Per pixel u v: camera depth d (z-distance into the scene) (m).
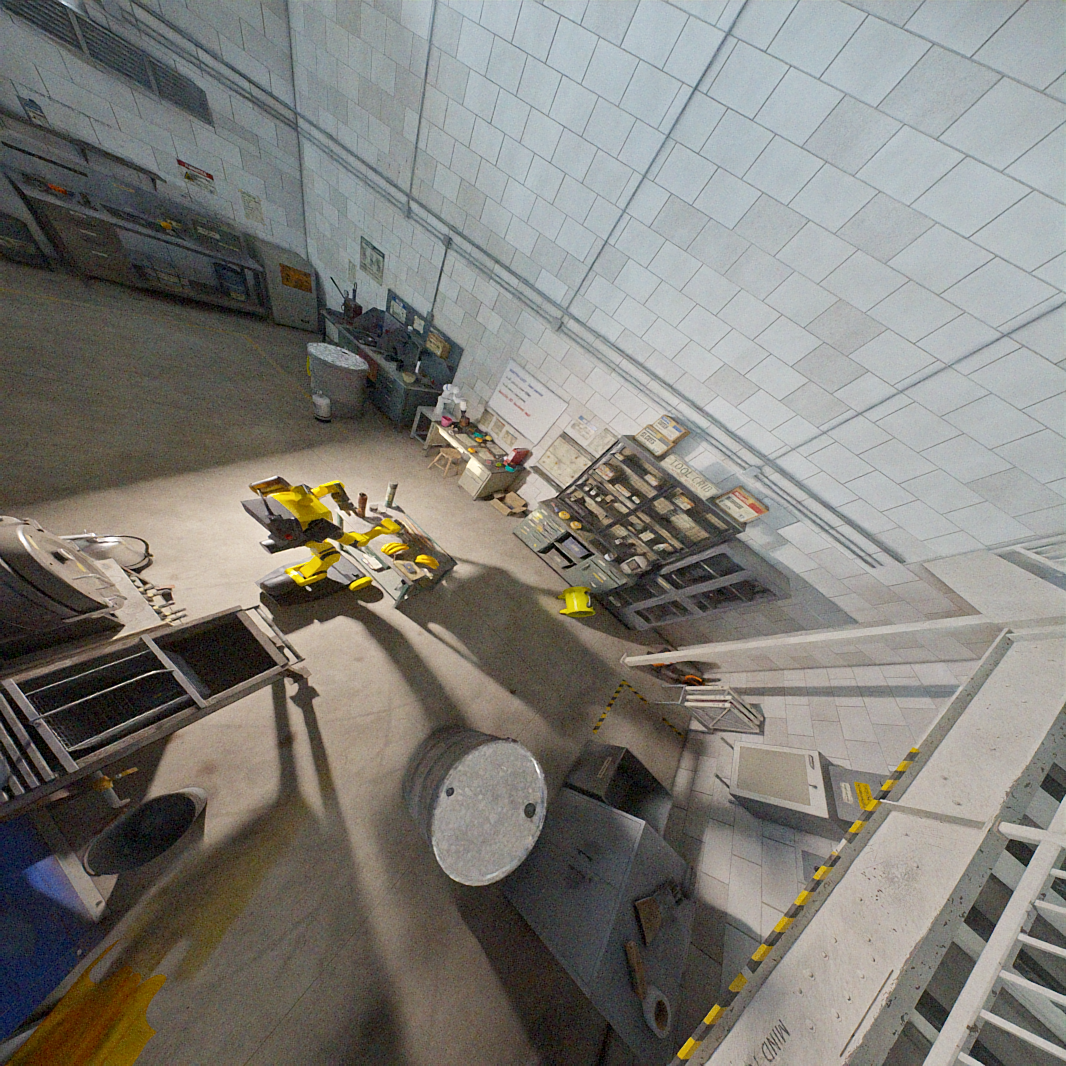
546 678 2.810
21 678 0.891
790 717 2.680
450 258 3.102
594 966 1.201
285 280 4.190
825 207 1.661
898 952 0.831
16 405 2.195
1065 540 1.727
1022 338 1.519
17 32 2.338
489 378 3.582
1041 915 1.005
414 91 2.533
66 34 2.356
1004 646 1.380
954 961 0.899
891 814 1.091
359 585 2.442
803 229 1.740
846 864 1.031
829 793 1.847
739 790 2.127
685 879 1.536
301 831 1.541
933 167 1.434
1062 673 1.191
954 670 2.280
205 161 3.262
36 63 2.460
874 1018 0.738
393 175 3.010
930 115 1.378
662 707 3.259
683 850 2.176
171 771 1.472
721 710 2.760
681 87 1.738
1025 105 1.259
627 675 3.321
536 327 2.941
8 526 1.029
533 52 2.013
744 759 2.326
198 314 3.874
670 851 1.601
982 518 1.895
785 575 2.754
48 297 2.944
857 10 1.356
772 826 2.012
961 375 1.678
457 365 3.748
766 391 2.190
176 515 2.223
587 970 1.200
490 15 2.043
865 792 1.784
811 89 1.513
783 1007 0.851
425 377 4.048
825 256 1.742
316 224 3.961
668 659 2.979
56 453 2.117
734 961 1.565
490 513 4.064
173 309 3.707
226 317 4.120
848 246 1.680
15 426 2.106
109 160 2.976
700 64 1.663
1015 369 1.573
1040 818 1.086
